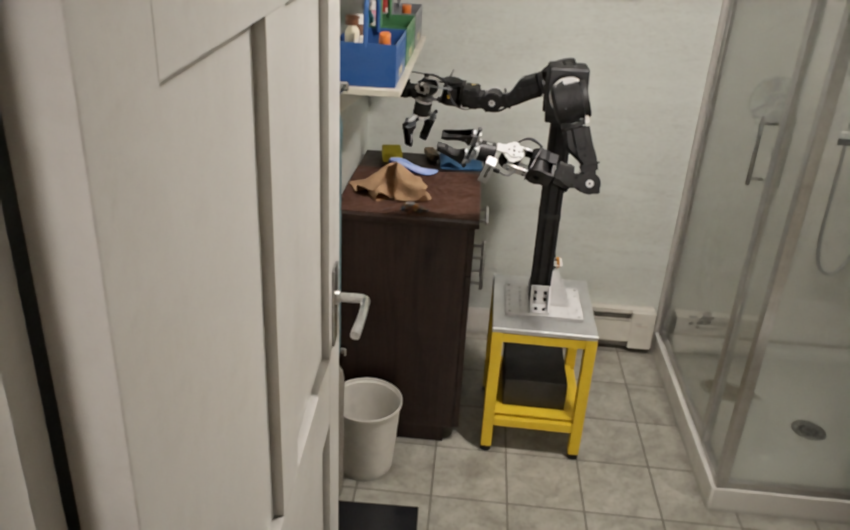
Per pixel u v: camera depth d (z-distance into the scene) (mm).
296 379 1083
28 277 696
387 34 1916
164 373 507
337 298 1300
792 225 1894
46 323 420
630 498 2323
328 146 1152
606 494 2335
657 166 2794
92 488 470
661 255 2941
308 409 1187
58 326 421
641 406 2747
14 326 405
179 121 544
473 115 2784
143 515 486
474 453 2480
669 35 2596
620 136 2761
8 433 387
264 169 782
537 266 2370
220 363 690
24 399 420
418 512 2235
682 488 2372
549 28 2627
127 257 435
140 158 444
